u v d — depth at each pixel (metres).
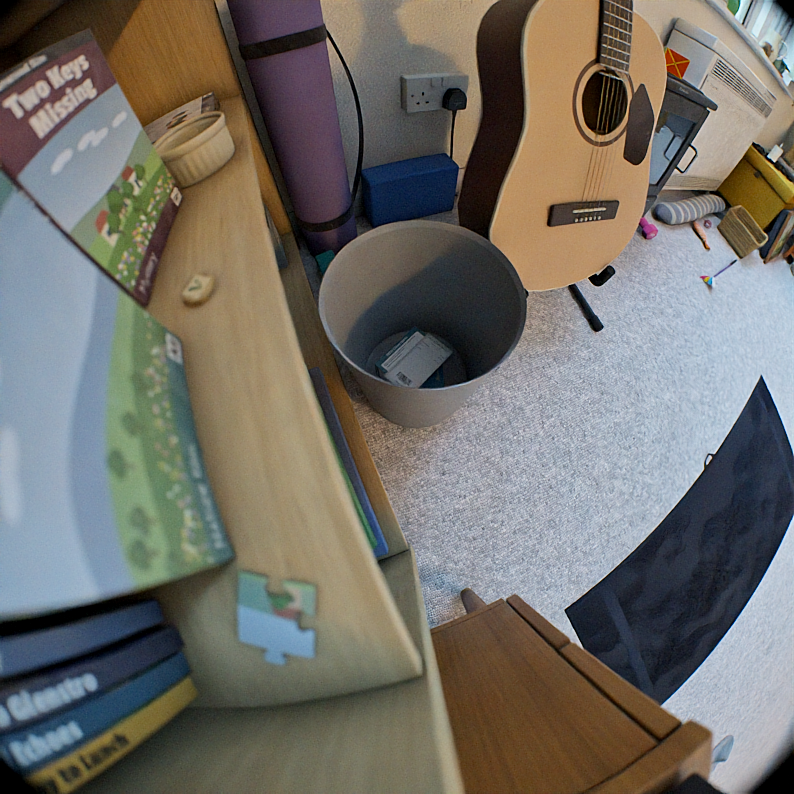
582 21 0.142
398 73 0.429
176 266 0.190
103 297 0.097
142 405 0.108
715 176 0.710
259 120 0.431
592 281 0.533
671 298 0.663
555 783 0.058
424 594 0.471
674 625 0.389
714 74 0.259
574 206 0.355
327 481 0.139
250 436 0.147
